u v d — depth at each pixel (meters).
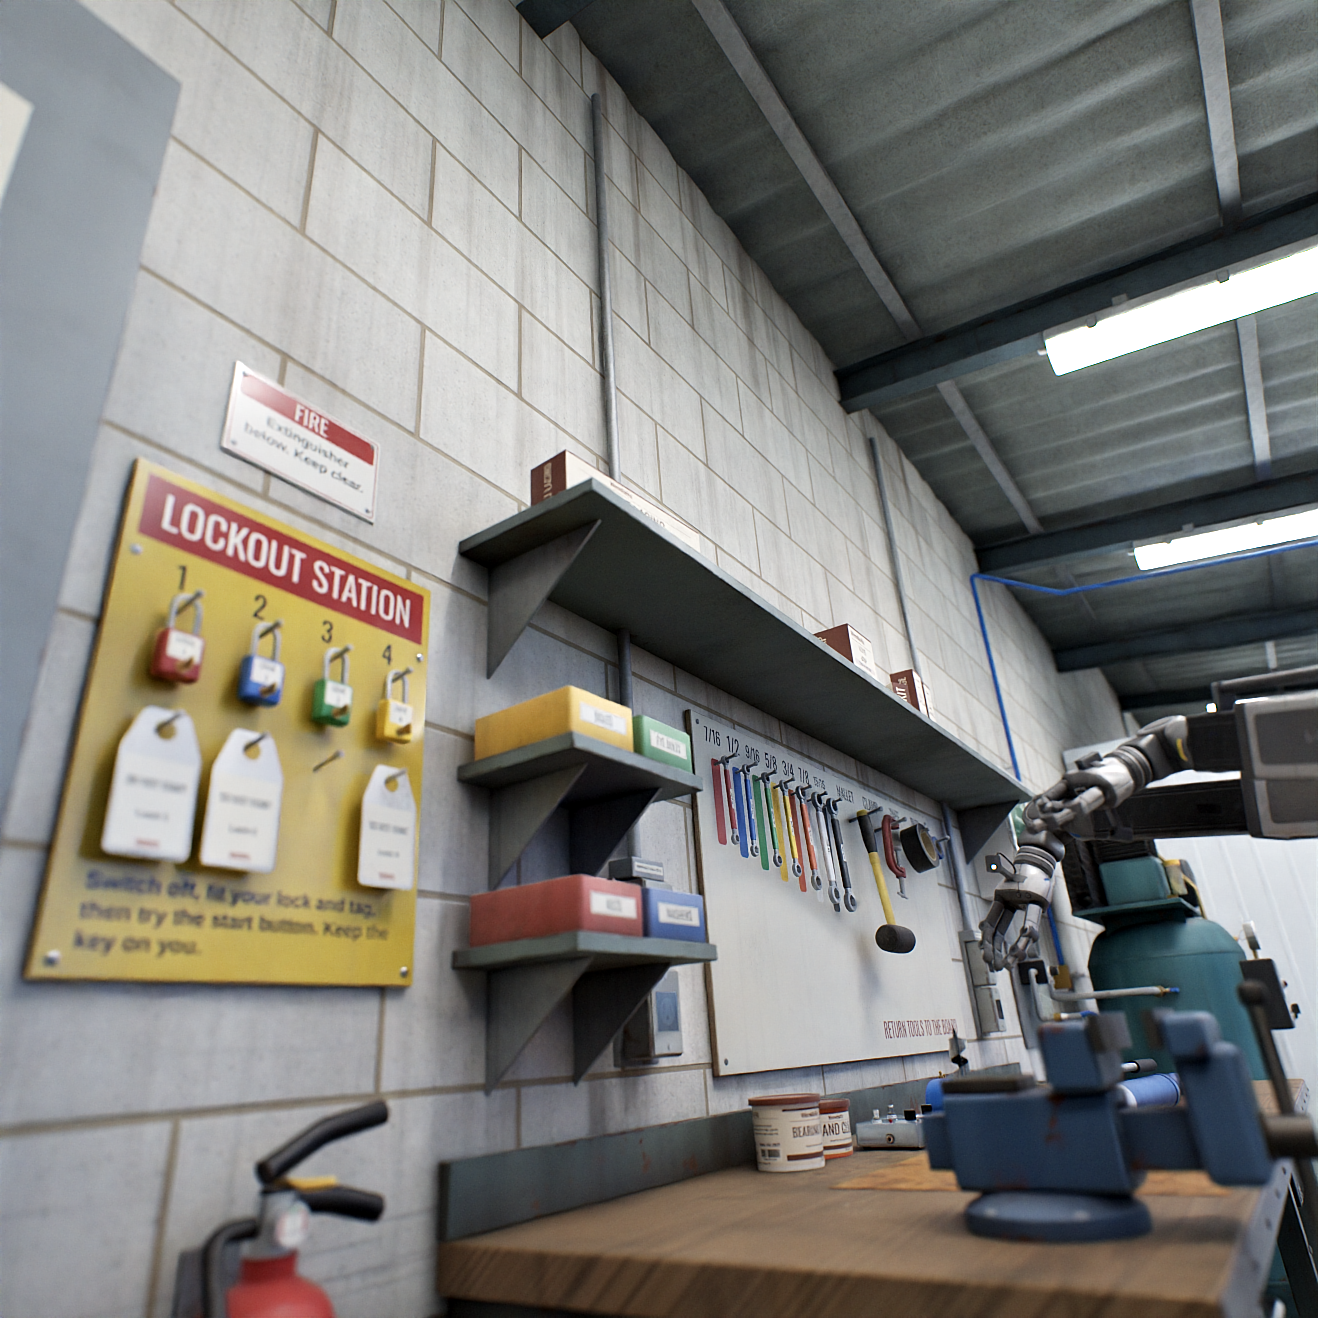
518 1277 0.832
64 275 0.688
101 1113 0.696
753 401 2.385
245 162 1.109
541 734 1.055
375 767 0.996
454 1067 0.982
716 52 2.128
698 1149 1.257
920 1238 0.761
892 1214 0.873
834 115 2.303
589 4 1.857
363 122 1.329
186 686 0.841
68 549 0.632
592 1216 0.980
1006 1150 0.775
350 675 1.004
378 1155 0.878
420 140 1.439
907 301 2.924
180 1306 0.698
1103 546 4.010
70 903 0.710
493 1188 0.952
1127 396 3.349
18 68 0.706
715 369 2.223
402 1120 0.910
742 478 2.165
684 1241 0.816
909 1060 2.000
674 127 2.355
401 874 0.956
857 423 3.227
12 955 0.678
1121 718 7.943
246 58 1.163
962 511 4.115
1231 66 2.139
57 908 0.702
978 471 3.857
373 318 1.223
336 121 1.278
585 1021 1.140
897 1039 1.943
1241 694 7.615
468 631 1.201
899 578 3.008
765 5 2.034
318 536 1.036
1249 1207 0.794
